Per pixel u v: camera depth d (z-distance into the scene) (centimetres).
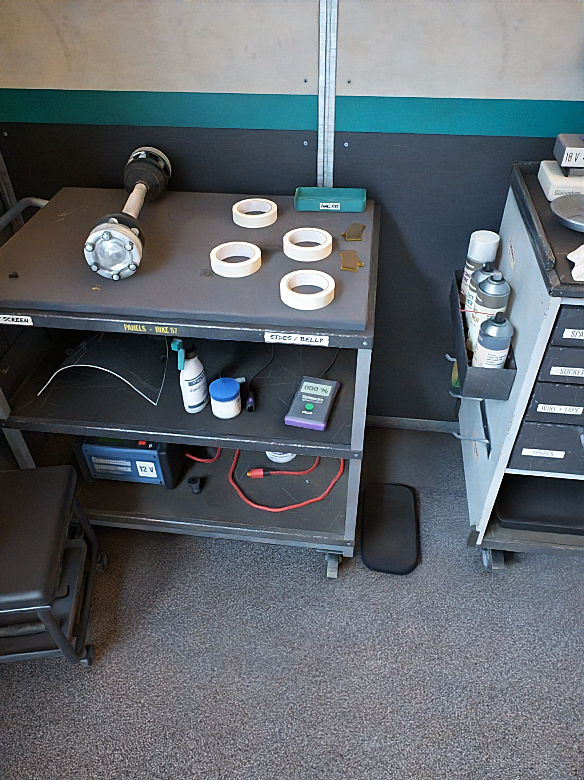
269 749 131.6
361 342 109.4
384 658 146.2
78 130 152.2
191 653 147.9
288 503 158.6
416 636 150.3
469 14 124.9
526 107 134.9
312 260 124.8
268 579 162.9
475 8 124.0
